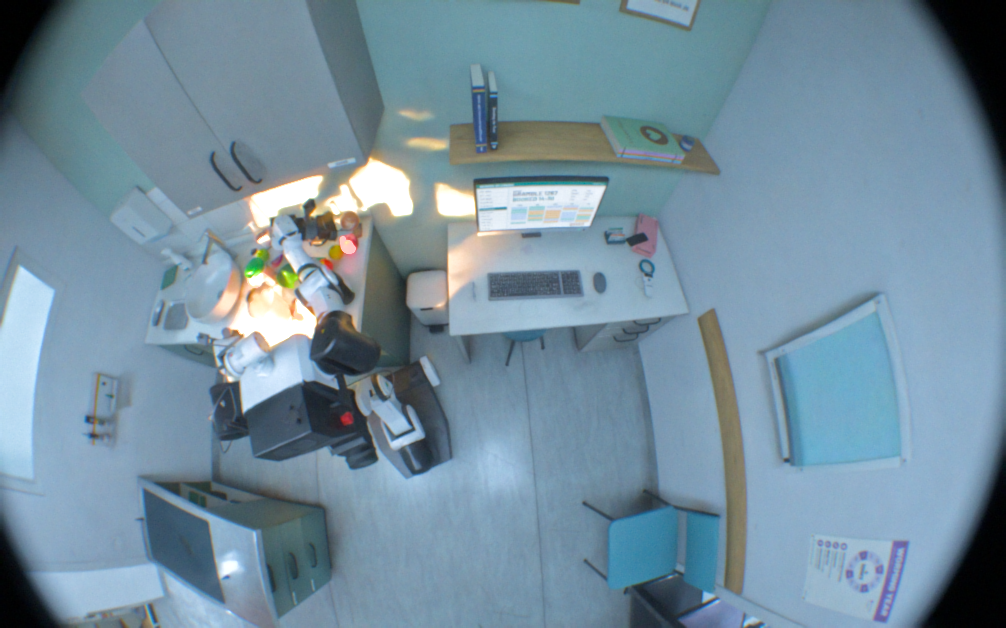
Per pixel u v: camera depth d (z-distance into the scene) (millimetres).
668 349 1543
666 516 1174
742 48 549
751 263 871
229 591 662
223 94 408
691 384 1315
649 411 1752
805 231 587
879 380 297
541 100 898
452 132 951
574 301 1340
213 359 1563
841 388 430
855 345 391
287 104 504
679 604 1105
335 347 618
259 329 1159
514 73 796
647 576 1045
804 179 543
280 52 380
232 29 280
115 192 672
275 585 798
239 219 1201
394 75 758
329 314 703
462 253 1444
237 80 394
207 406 1679
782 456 665
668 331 1538
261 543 831
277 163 656
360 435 865
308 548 1208
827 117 370
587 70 776
